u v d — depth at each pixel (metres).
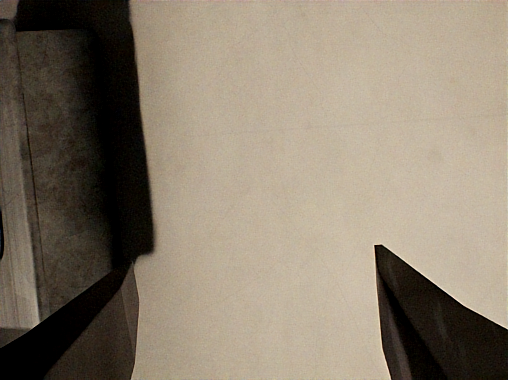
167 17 0.485
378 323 0.426
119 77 0.511
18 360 0.213
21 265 0.496
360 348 0.434
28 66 0.496
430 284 0.232
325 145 0.434
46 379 0.206
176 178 0.493
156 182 0.502
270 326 0.464
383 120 0.414
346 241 0.432
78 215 0.509
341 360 0.441
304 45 0.436
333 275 0.439
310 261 0.446
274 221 0.456
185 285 0.496
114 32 0.509
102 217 0.516
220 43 0.466
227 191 0.472
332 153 0.432
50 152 0.501
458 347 0.202
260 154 0.457
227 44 0.463
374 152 0.419
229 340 0.482
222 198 0.475
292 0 0.437
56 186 0.503
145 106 0.501
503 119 0.381
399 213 0.414
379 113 0.415
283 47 0.443
